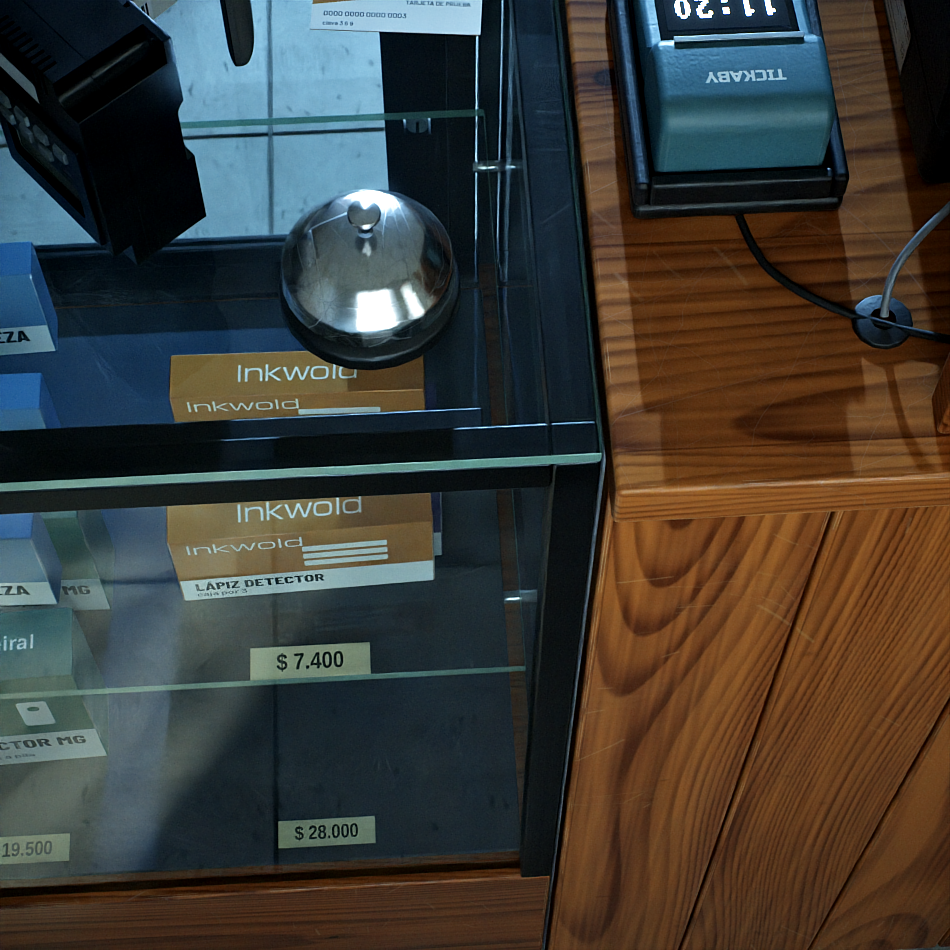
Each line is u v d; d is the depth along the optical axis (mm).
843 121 941
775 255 903
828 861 1395
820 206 905
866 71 956
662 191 888
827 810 1296
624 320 885
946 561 970
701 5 913
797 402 865
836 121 903
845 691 1113
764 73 869
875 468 849
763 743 1178
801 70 871
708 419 860
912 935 1586
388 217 856
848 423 860
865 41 965
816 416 861
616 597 982
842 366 874
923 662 1082
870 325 880
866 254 904
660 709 1119
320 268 847
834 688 1108
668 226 910
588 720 1127
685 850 1352
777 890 1451
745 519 916
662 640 1033
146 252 894
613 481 851
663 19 908
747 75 868
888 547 952
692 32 903
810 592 993
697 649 1047
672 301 890
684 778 1223
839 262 901
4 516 1076
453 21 968
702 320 885
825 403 865
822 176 888
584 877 1392
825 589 990
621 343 879
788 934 1560
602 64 957
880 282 896
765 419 860
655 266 899
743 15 909
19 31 803
